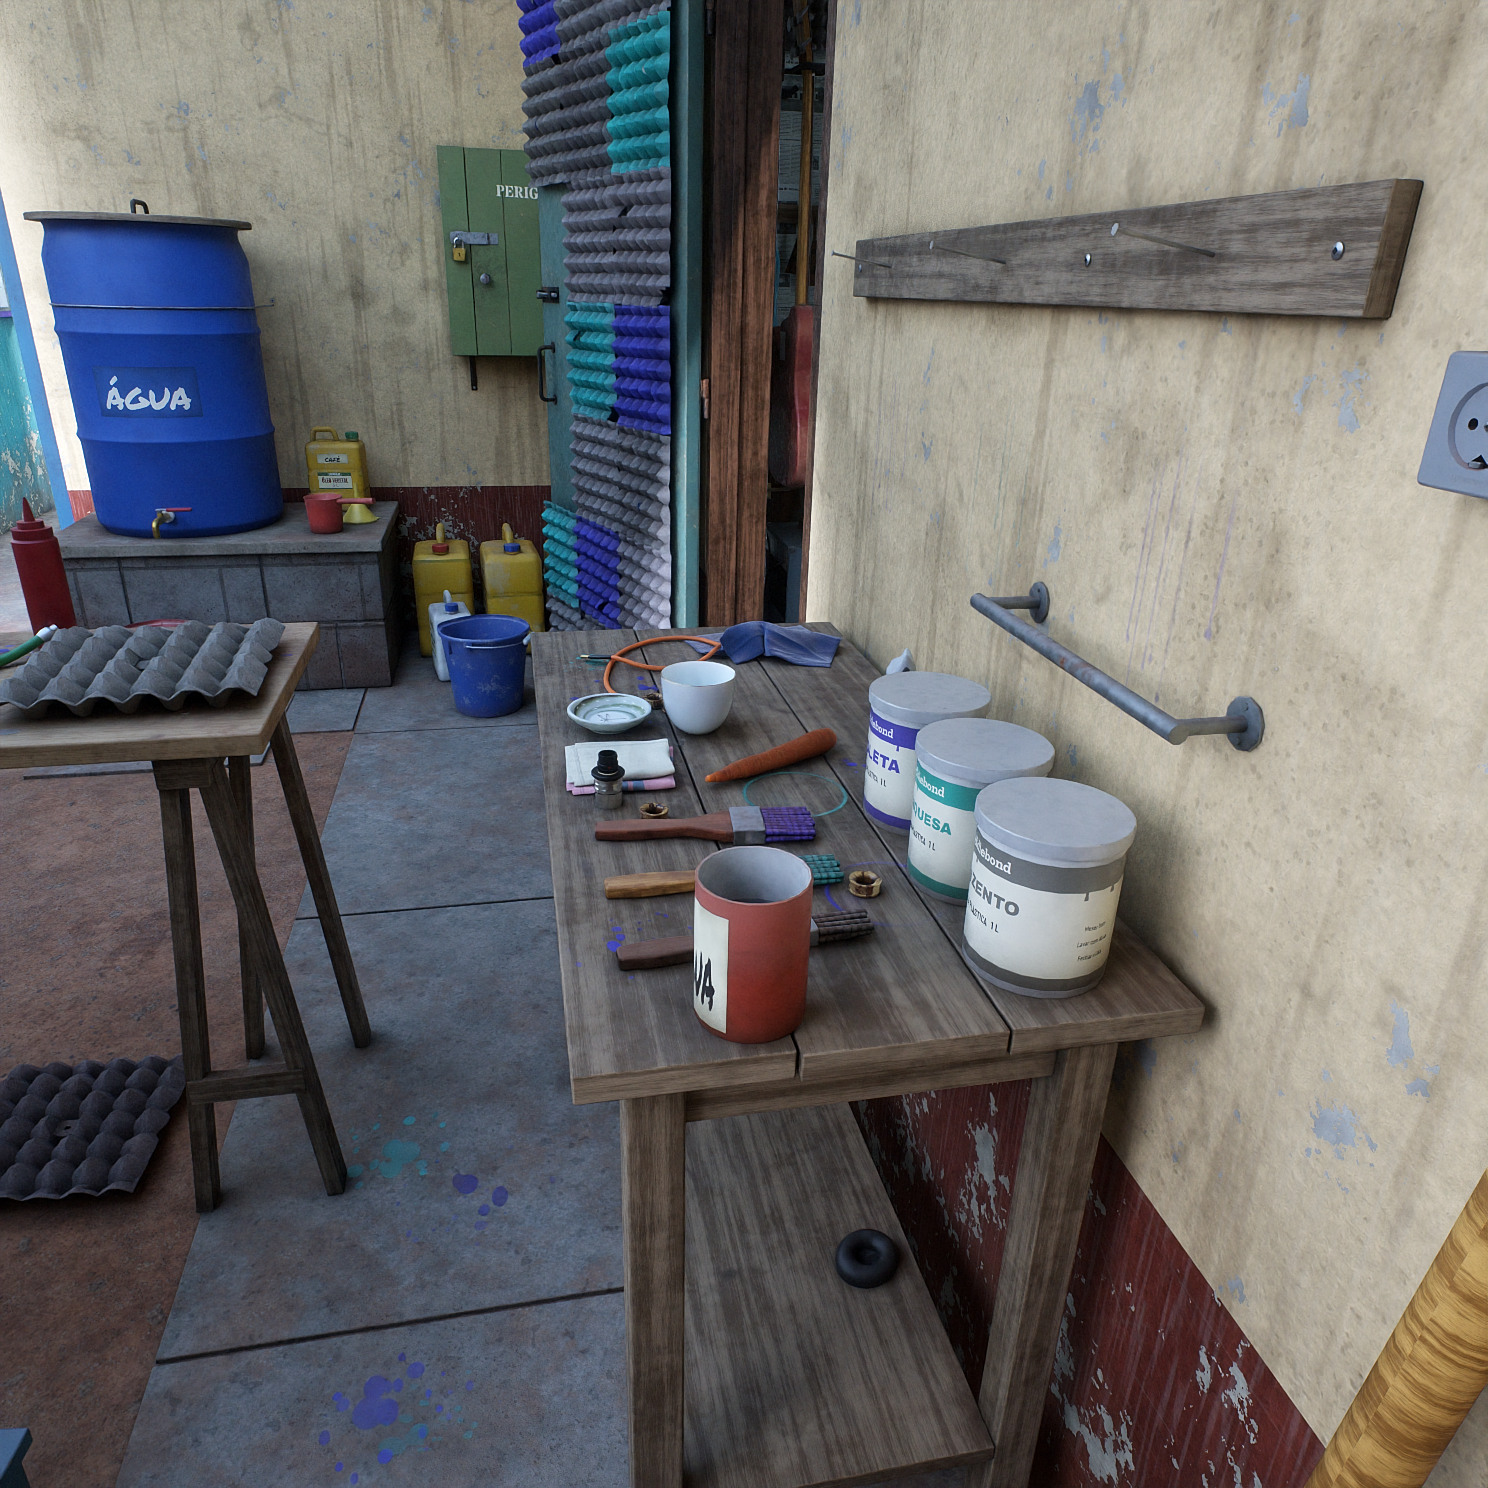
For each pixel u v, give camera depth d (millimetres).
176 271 3028
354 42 3370
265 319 3619
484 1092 1790
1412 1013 619
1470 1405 538
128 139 3349
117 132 3336
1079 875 737
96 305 3000
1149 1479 929
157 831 2614
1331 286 621
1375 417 620
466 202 3417
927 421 1279
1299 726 695
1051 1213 886
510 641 3242
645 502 2801
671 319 2580
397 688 3545
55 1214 1547
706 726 1204
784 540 3033
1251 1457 789
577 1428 1268
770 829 980
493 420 3893
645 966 797
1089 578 939
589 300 2878
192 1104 1468
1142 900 887
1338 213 612
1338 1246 688
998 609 977
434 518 3986
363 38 3370
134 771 2912
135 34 3251
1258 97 699
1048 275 939
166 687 1306
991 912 777
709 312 2568
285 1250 1490
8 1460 994
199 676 1313
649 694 1307
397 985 2055
